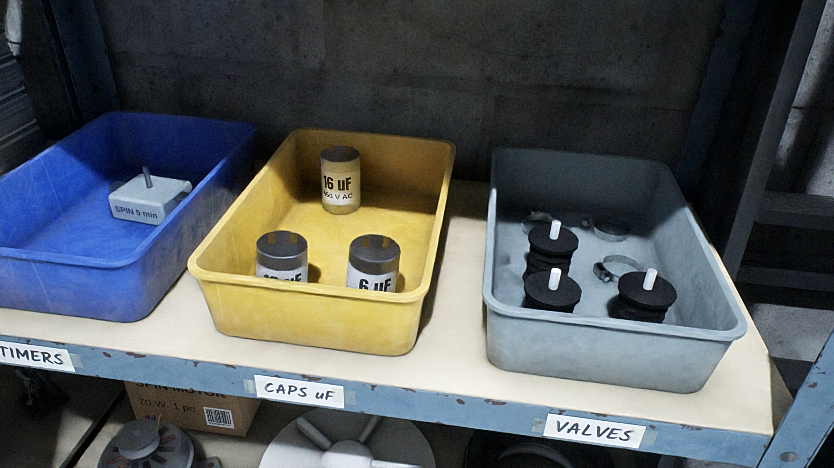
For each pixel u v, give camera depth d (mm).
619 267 623
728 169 746
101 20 754
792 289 826
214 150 749
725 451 464
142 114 739
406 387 479
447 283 595
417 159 718
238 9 723
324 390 489
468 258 633
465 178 803
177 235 560
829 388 416
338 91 761
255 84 772
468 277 605
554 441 816
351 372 488
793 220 651
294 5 711
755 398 482
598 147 754
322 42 730
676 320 551
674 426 457
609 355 463
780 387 493
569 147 759
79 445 871
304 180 740
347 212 691
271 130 804
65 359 512
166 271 551
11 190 592
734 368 510
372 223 678
